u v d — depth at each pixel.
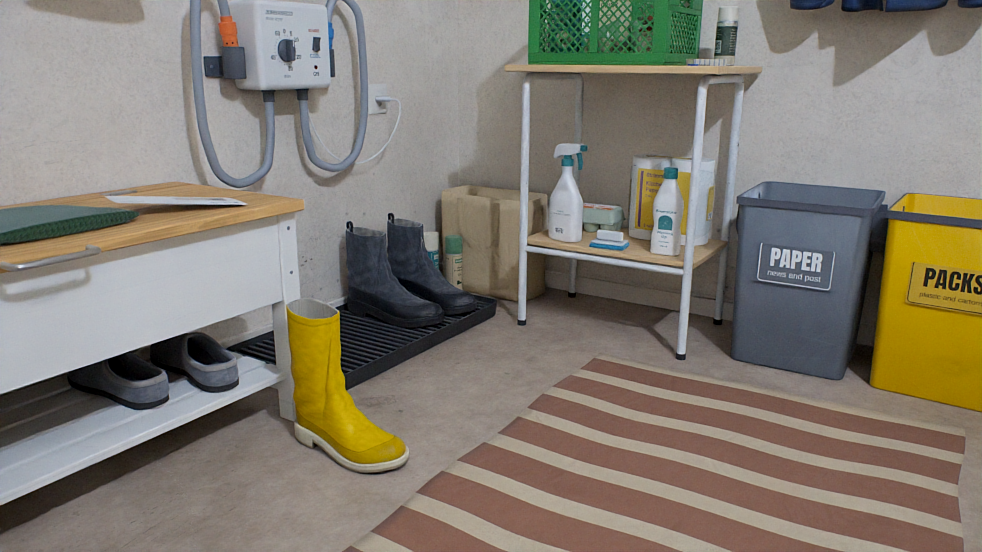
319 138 2.007
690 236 1.824
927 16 1.789
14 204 1.396
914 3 1.675
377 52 2.190
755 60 2.019
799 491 1.316
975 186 1.814
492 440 1.478
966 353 1.619
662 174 2.026
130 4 1.548
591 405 1.633
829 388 1.749
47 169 1.459
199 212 1.333
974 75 1.766
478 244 2.390
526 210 2.067
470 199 2.375
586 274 2.446
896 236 1.643
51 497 1.294
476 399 1.681
